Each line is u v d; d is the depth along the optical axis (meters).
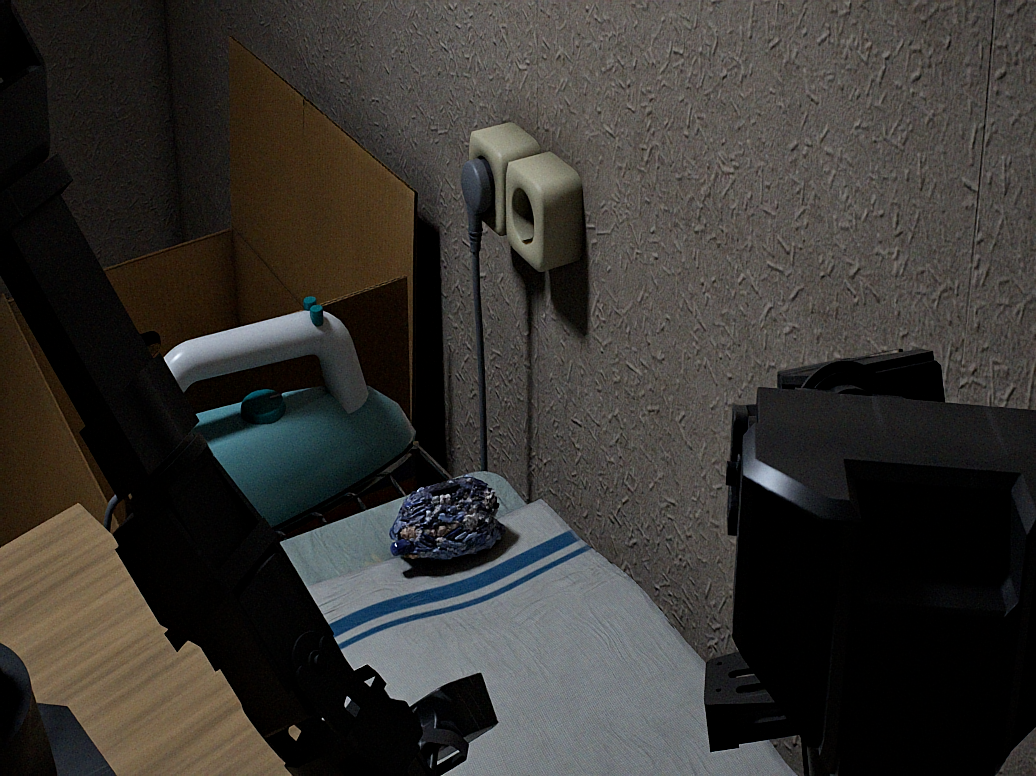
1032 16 0.758
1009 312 0.822
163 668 1.030
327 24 1.725
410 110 1.550
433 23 1.458
